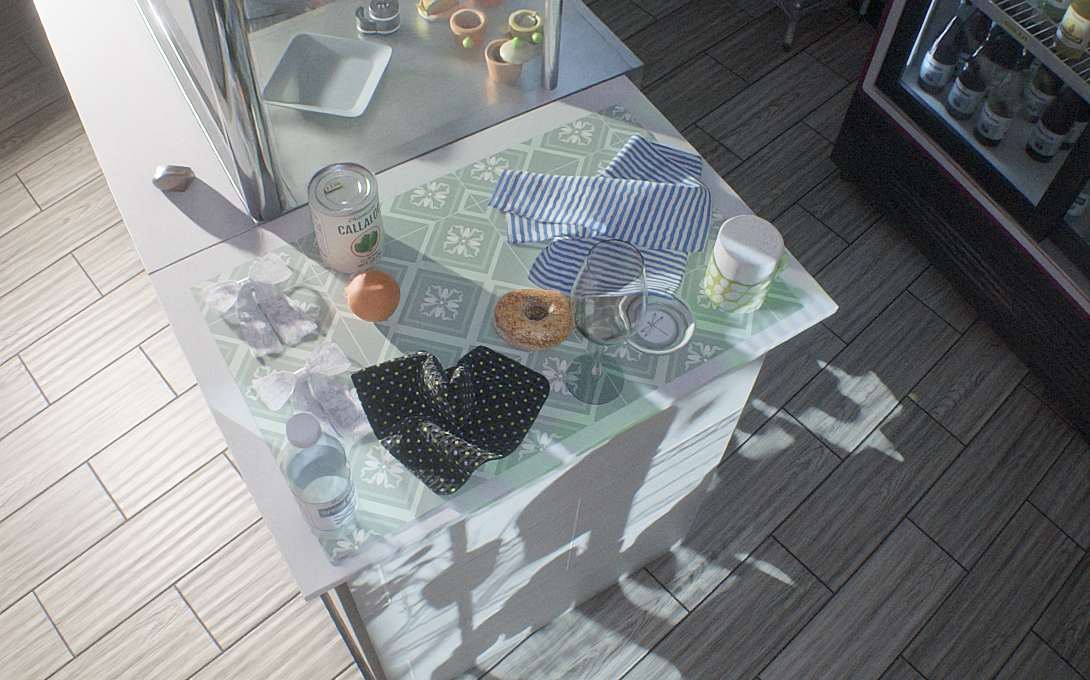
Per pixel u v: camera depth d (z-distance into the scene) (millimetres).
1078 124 2168
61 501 2021
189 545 1987
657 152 1372
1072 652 1923
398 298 1192
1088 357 2063
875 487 2126
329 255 1225
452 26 1455
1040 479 2150
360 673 1864
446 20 1520
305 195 1314
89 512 2012
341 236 1184
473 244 1279
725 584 1995
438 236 1284
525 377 1170
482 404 1147
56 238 2406
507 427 1134
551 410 1152
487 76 1453
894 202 2434
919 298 2413
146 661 1848
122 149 1351
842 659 1913
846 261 2466
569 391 1167
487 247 1277
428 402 1140
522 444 1126
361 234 1191
